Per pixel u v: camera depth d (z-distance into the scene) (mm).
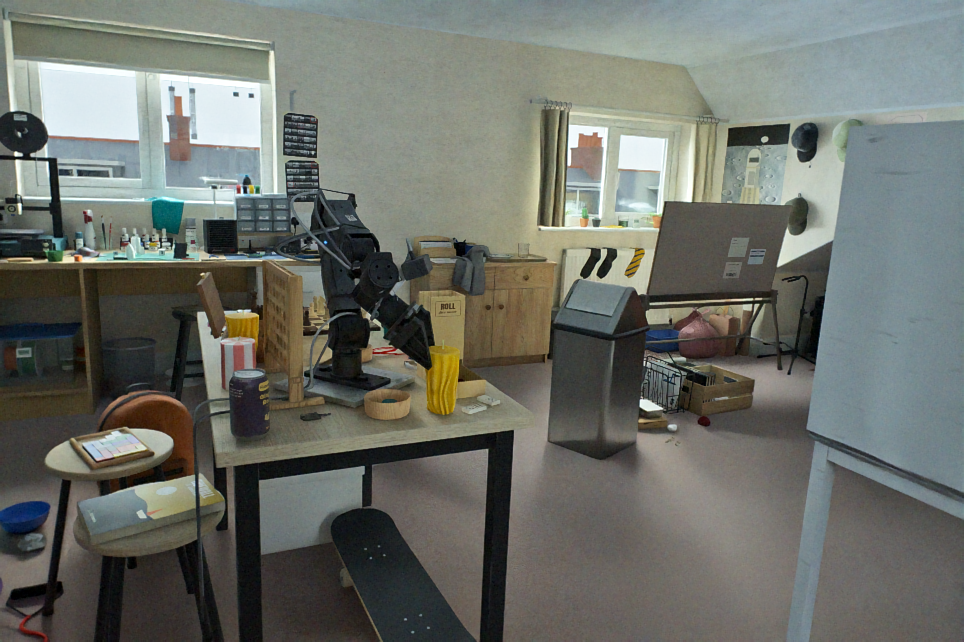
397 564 1954
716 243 4237
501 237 4669
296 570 2055
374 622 1687
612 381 2932
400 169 4276
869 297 1270
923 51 3559
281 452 1138
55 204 3297
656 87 4963
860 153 1270
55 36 3439
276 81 3872
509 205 4647
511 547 2237
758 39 4087
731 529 2422
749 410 3757
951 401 1141
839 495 2737
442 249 4322
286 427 1215
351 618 1843
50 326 3382
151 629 1765
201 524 1422
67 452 1747
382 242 4320
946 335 1142
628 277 5070
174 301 3871
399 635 1649
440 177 4398
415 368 1616
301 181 4036
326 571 2057
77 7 3415
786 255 4726
